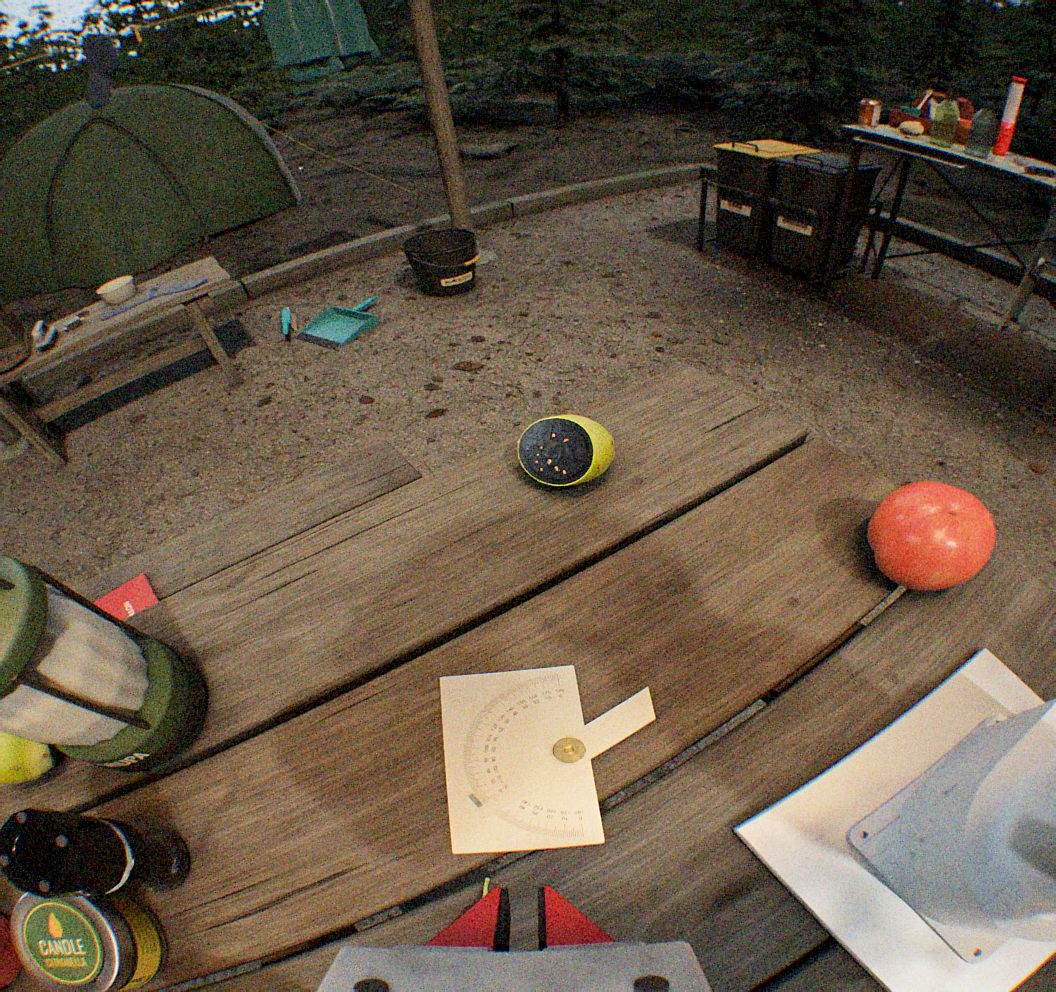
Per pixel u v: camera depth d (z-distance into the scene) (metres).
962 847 0.166
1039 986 0.140
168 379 1.950
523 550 0.398
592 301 2.039
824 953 0.193
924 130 1.344
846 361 1.688
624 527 0.405
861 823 0.233
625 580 0.374
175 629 0.368
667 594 0.364
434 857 0.254
